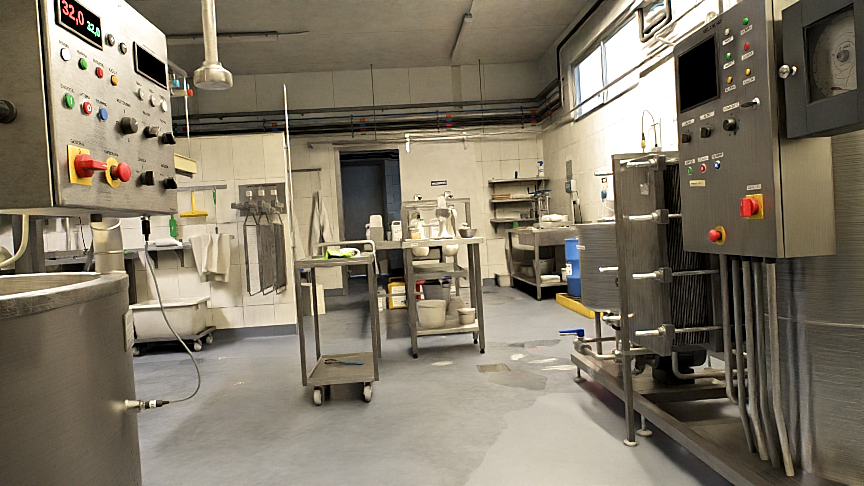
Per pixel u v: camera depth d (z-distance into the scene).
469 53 7.843
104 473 1.202
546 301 6.489
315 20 6.285
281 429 2.734
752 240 1.554
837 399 1.579
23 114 0.903
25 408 0.990
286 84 8.248
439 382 3.389
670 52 4.509
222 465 2.342
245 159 5.194
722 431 2.004
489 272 8.479
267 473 2.235
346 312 6.594
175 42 6.453
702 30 1.734
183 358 4.549
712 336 2.160
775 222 1.456
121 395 1.322
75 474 1.100
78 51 0.992
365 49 7.394
